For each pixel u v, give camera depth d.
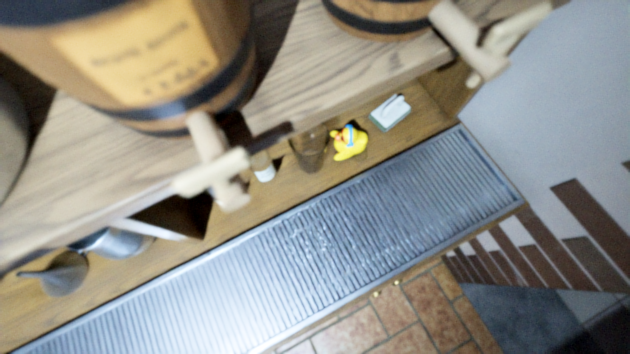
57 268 0.600
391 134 0.710
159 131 0.285
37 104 0.356
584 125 0.481
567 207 0.577
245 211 0.665
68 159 0.326
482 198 0.621
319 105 0.331
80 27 0.162
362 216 0.623
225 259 0.627
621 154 0.451
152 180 0.311
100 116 0.344
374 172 0.652
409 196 0.650
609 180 0.485
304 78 0.345
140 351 0.562
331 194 0.640
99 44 0.173
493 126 0.659
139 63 0.194
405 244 0.598
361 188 0.663
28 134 0.335
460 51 0.296
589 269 0.596
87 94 0.218
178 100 0.240
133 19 0.169
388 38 0.346
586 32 0.420
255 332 0.575
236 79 0.276
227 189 0.239
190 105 0.253
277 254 0.606
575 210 0.564
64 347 0.569
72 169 0.322
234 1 0.223
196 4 0.189
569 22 0.434
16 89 0.366
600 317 1.152
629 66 0.394
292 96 0.338
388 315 1.199
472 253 1.005
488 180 0.634
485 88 0.631
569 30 0.439
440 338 1.160
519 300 1.189
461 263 1.115
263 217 0.658
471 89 0.601
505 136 0.641
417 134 0.706
